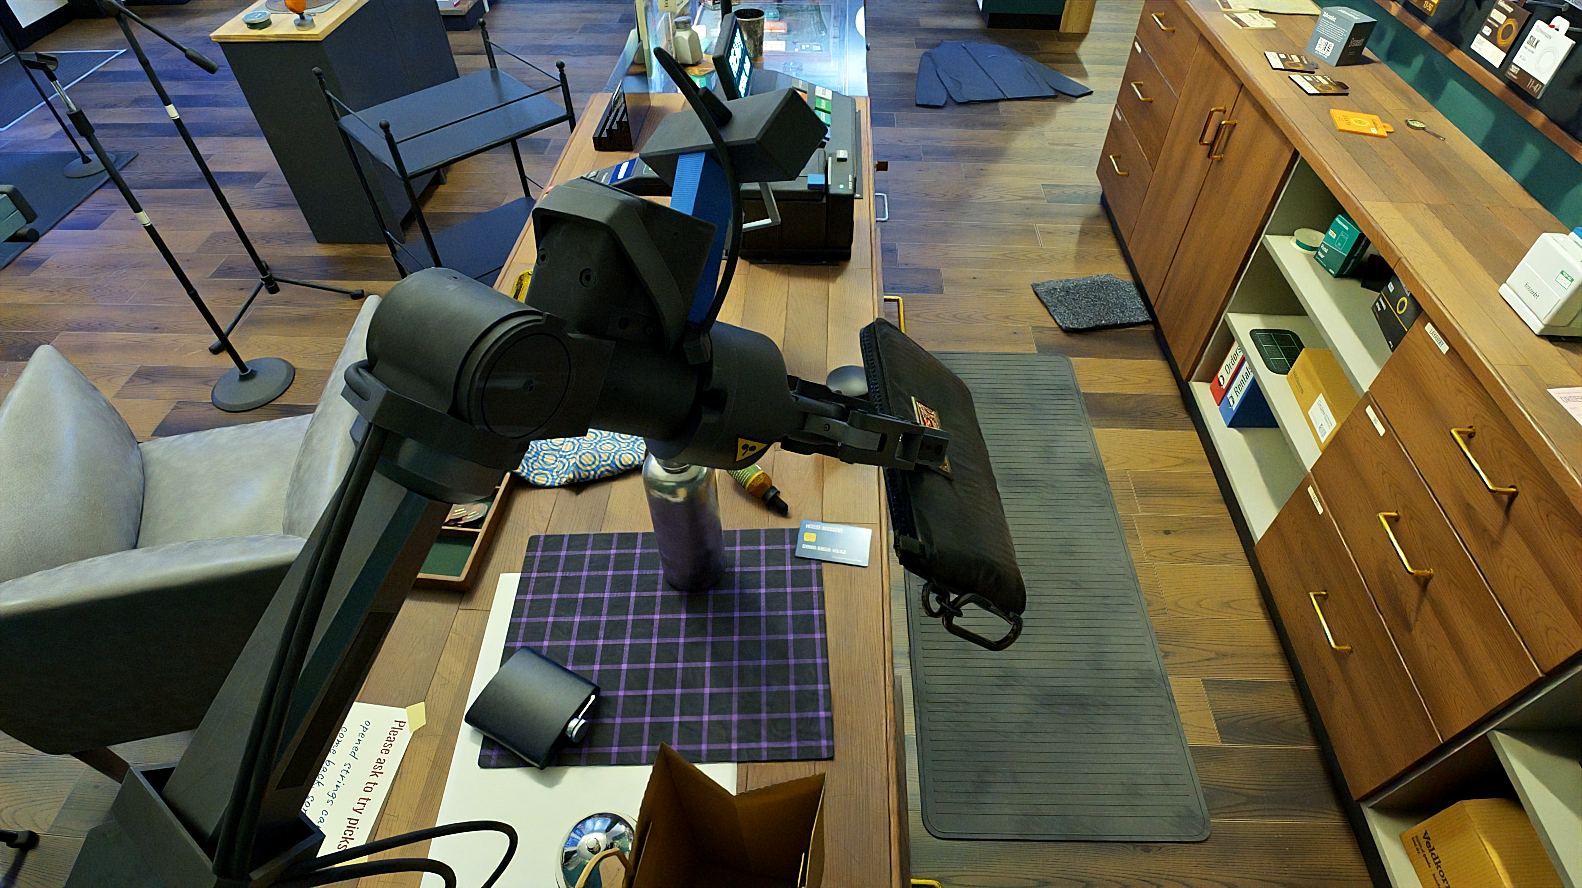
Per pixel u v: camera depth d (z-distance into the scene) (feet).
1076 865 5.108
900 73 13.505
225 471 5.270
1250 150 6.561
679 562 2.788
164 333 8.833
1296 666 5.963
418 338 0.924
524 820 2.390
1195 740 5.666
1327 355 6.166
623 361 1.154
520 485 3.292
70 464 4.646
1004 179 11.065
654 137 1.371
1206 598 6.472
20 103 13.113
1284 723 5.743
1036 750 5.606
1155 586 6.554
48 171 11.434
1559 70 4.950
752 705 2.636
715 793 1.651
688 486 2.512
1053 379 8.236
